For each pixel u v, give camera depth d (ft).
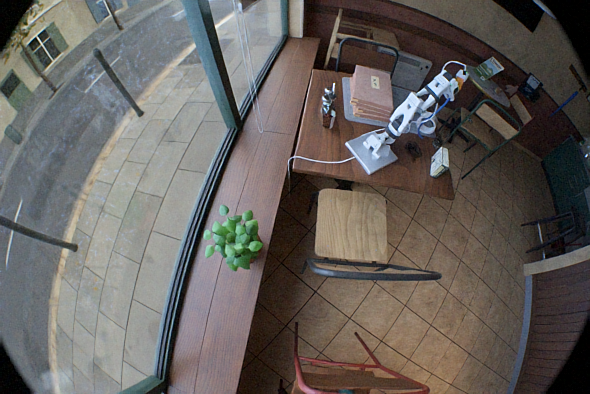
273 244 4.317
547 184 4.851
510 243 3.969
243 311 1.977
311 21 4.623
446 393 2.485
